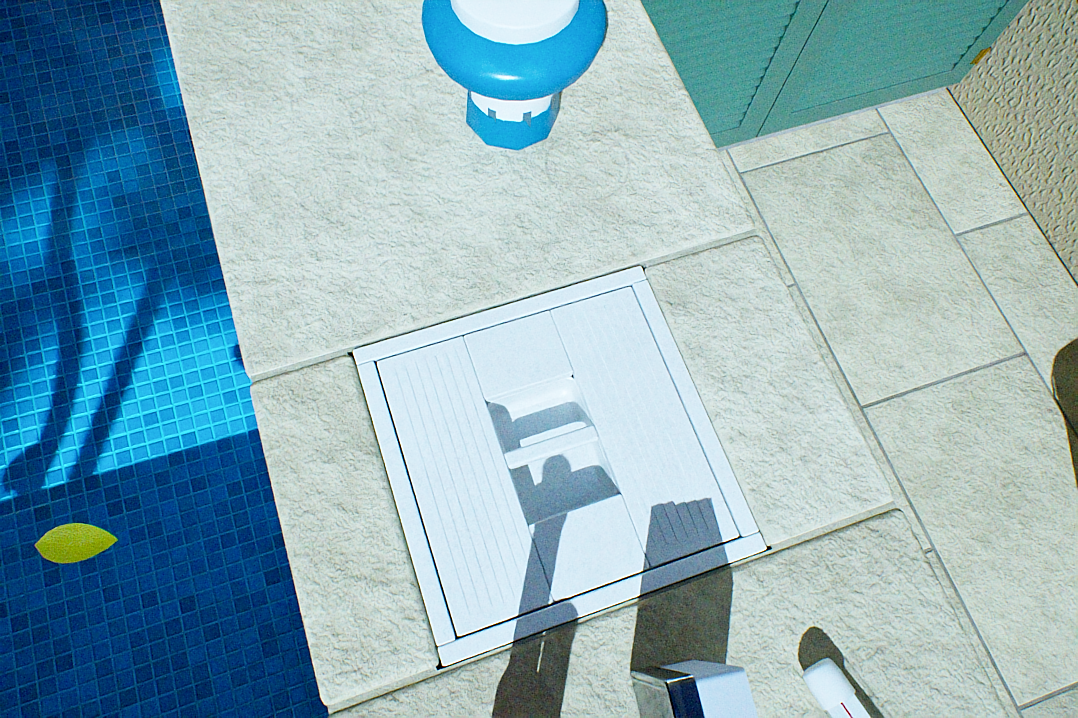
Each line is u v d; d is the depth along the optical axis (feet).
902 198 5.472
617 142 2.302
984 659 4.370
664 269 2.154
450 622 1.798
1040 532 4.646
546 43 1.842
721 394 2.026
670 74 2.402
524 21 1.779
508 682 1.753
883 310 5.144
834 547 1.891
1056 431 4.883
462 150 2.270
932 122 5.726
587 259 2.155
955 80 5.600
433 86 2.351
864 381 4.953
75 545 2.216
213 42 2.380
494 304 2.105
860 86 5.242
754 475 1.951
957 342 5.080
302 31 2.409
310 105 2.308
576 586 1.836
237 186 2.197
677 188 2.251
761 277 2.156
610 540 1.878
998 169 5.594
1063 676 4.356
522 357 2.041
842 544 1.895
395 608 1.801
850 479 1.957
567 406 2.136
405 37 2.416
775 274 2.161
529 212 2.203
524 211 2.203
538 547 1.865
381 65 2.372
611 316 2.092
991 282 5.253
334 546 1.846
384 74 2.360
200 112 2.284
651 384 2.025
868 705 1.765
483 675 1.756
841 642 1.812
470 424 1.970
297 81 2.338
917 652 1.811
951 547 4.593
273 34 2.400
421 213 2.188
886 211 5.428
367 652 1.764
